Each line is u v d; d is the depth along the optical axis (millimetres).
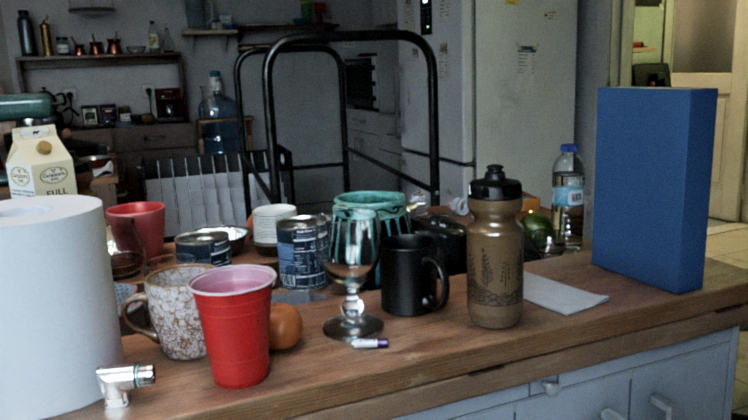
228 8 4341
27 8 3891
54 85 4028
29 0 3887
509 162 2992
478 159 2924
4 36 3873
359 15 4704
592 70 3052
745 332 2695
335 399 715
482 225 803
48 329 641
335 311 906
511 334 807
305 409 703
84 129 3829
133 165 3915
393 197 1085
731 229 4206
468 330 824
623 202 980
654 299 900
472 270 818
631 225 971
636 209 958
